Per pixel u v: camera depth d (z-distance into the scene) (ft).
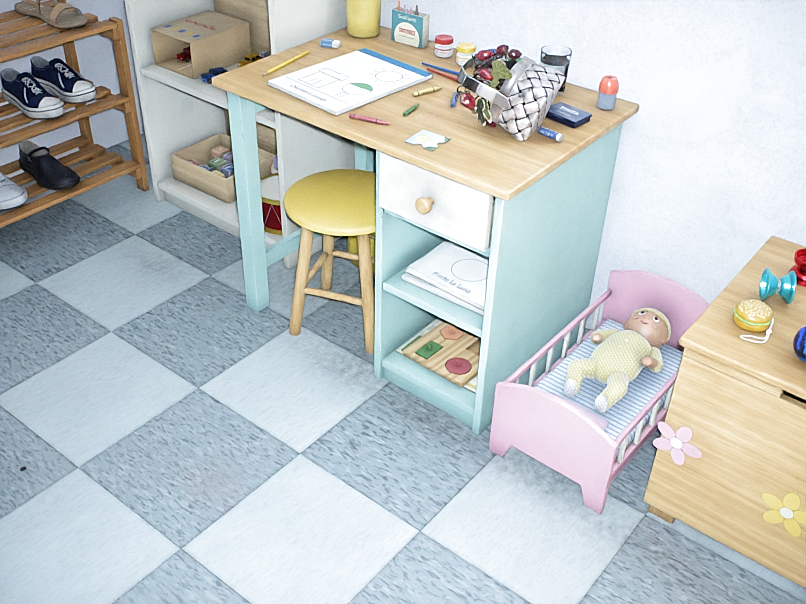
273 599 4.910
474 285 5.800
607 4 5.655
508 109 5.213
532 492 5.590
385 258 5.824
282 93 5.770
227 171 8.125
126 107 7.959
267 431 5.957
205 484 5.567
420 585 5.011
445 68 6.139
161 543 5.193
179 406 6.129
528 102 5.134
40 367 6.415
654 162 5.948
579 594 4.992
